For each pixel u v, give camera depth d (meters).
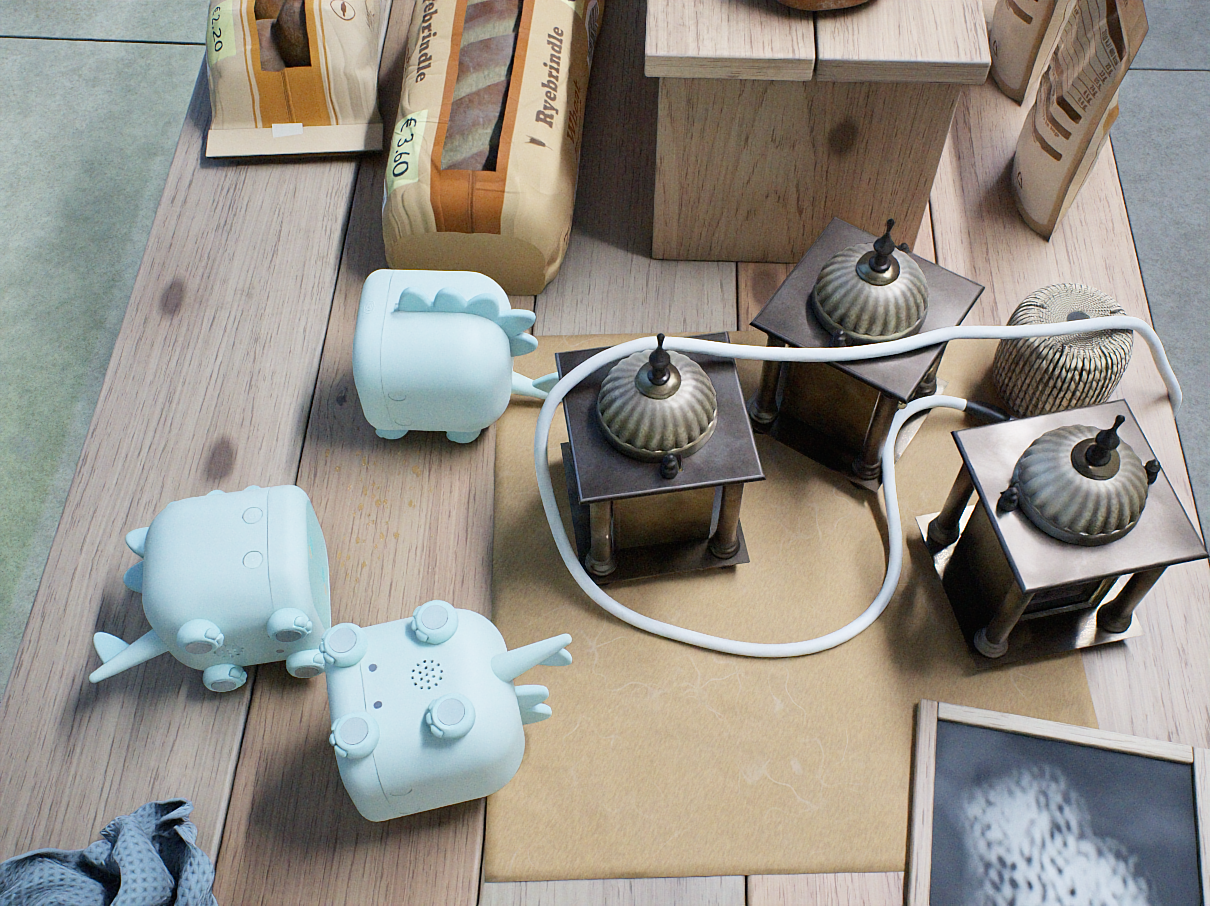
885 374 0.719
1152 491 0.678
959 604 0.749
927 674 0.741
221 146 0.953
